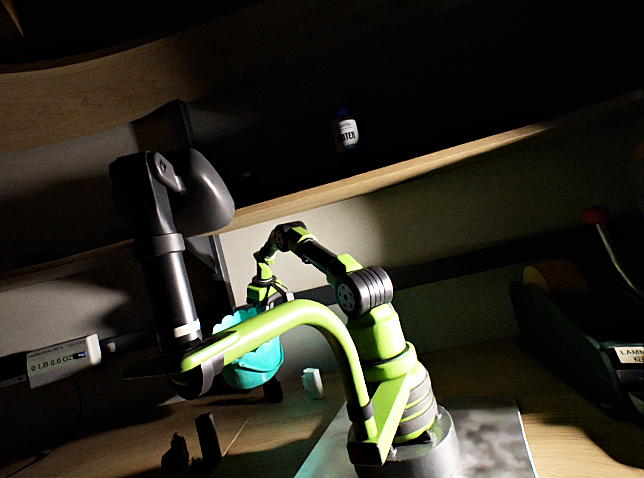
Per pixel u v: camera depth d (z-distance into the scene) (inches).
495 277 39.42
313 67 42.28
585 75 37.85
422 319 40.74
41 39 35.80
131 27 45.88
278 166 43.16
